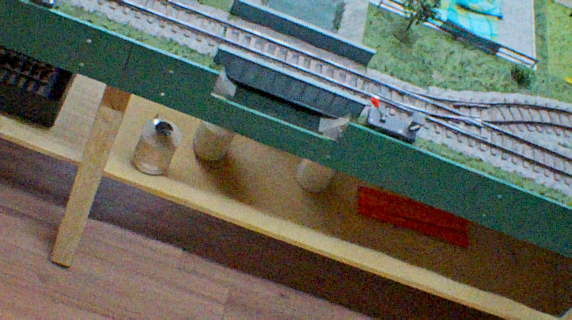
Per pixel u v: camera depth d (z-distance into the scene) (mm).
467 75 2148
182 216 2732
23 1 1831
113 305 2482
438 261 2471
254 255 2733
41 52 1916
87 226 2603
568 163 2071
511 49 2208
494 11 2308
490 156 2004
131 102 2452
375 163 1986
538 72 2250
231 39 1961
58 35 1877
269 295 2666
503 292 2480
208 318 2555
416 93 2027
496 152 2018
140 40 1872
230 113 1952
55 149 2281
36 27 1871
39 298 2419
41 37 1887
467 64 2170
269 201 2406
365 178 2022
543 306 2497
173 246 2659
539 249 2622
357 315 2724
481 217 2049
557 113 2174
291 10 2161
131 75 1922
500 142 2042
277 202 2412
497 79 2177
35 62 2398
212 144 2362
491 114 2089
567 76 2283
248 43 1970
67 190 2652
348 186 2526
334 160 1999
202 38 1923
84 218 2338
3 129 2264
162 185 2324
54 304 2424
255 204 2385
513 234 2071
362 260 2389
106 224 2628
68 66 1931
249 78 1922
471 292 2444
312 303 2698
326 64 1995
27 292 2418
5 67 2355
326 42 2026
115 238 2610
